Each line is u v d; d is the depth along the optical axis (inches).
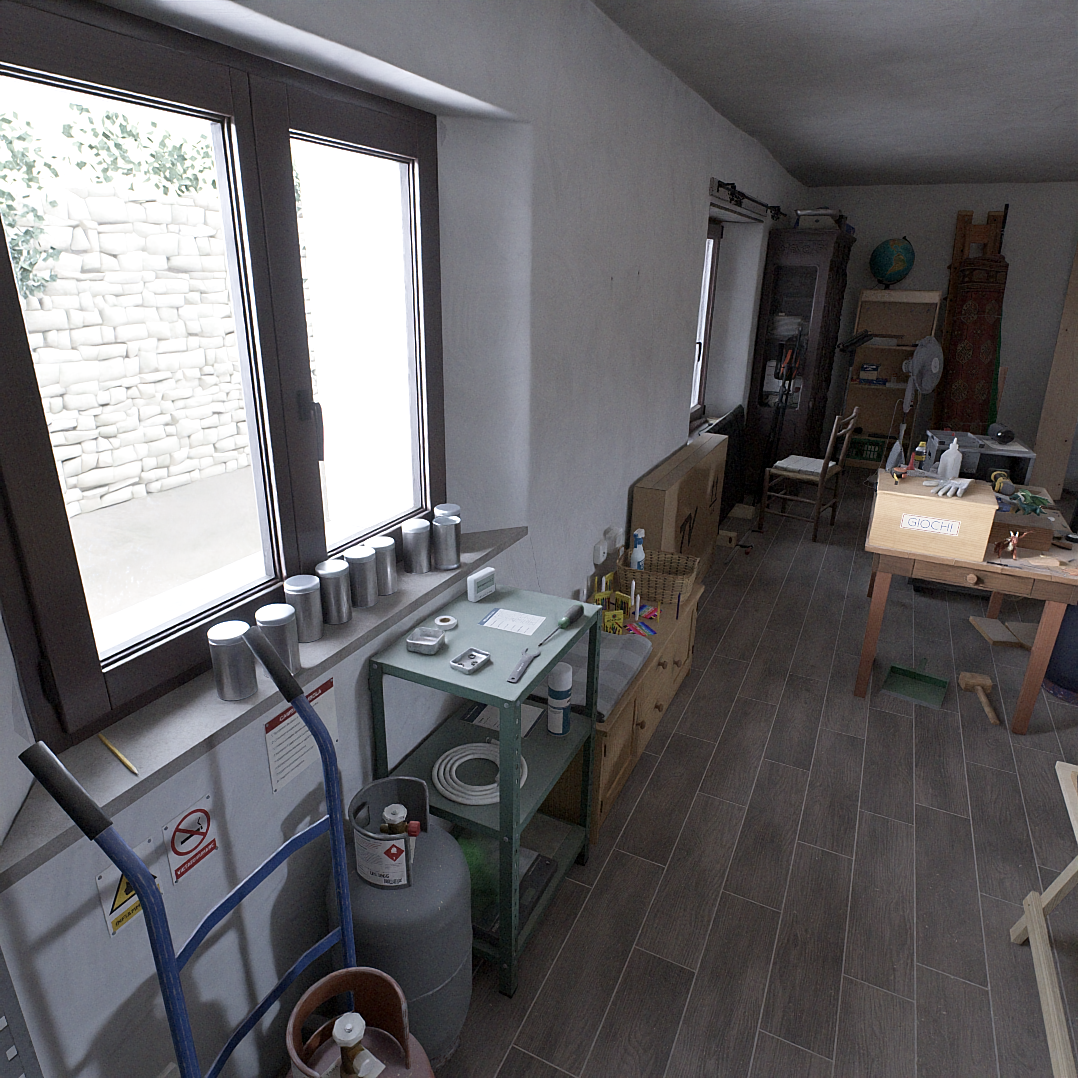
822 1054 67.73
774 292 230.77
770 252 210.07
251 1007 60.36
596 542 119.25
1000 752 111.06
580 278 95.46
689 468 140.50
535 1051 67.52
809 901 84.15
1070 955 78.01
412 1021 60.85
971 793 102.17
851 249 261.92
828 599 161.79
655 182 115.53
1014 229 239.80
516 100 73.75
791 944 78.74
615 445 119.62
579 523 110.21
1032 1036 69.69
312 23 48.83
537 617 74.47
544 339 88.47
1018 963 77.06
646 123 107.57
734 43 98.88
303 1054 47.24
